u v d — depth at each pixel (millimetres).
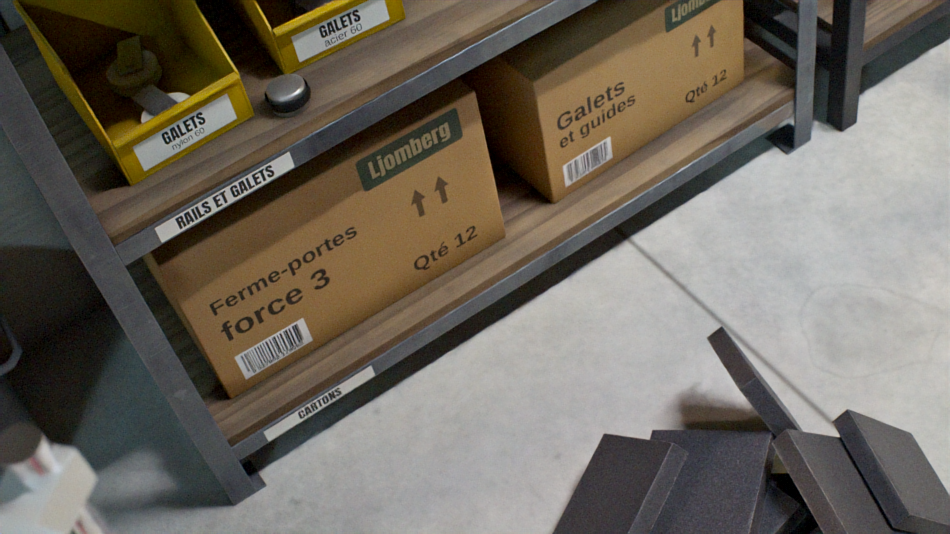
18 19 1460
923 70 1865
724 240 1705
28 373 1755
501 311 1687
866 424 1351
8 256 1663
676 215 1750
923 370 1511
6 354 1763
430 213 1500
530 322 1666
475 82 1618
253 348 1473
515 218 1631
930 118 1795
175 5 1294
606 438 1449
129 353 1748
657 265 1695
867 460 1308
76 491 453
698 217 1741
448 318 1571
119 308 1242
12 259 1670
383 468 1551
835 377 1527
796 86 1699
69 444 1657
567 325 1653
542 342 1641
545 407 1572
